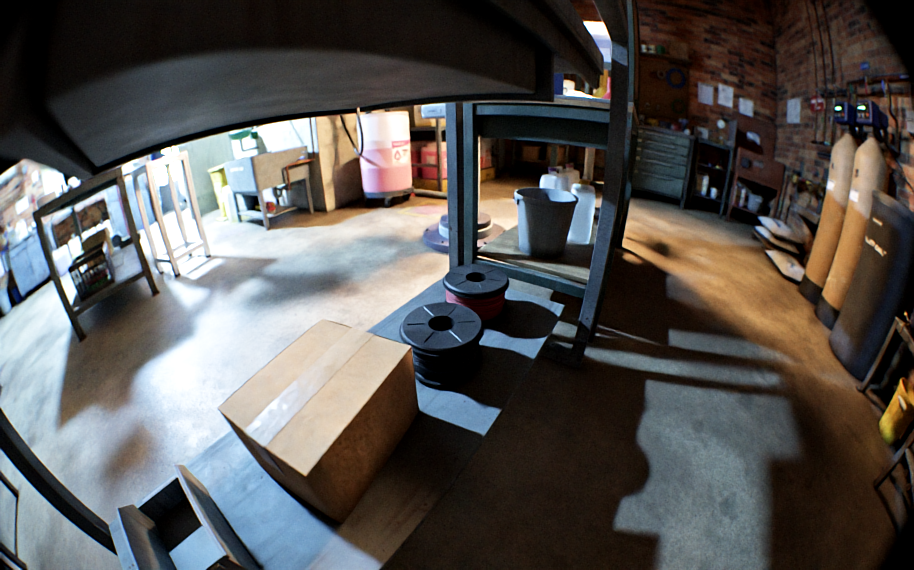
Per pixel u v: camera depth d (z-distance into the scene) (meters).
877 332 0.430
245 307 1.328
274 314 1.272
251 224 2.632
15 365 0.664
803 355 0.810
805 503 0.327
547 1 0.235
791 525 0.306
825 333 0.892
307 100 0.324
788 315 1.086
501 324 0.814
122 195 1.129
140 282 1.674
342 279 1.538
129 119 0.117
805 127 1.361
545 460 0.684
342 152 2.678
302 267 1.688
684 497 0.518
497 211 2.522
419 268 1.616
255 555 0.310
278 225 2.495
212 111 0.220
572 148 4.033
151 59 0.062
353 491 0.397
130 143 0.194
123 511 0.219
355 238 2.055
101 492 0.419
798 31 0.834
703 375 0.852
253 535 0.338
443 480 0.452
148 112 0.126
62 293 0.874
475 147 1.005
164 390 0.834
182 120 0.206
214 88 0.143
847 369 0.623
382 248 1.874
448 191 0.944
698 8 1.934
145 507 0.283
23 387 0.569
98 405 0.693
